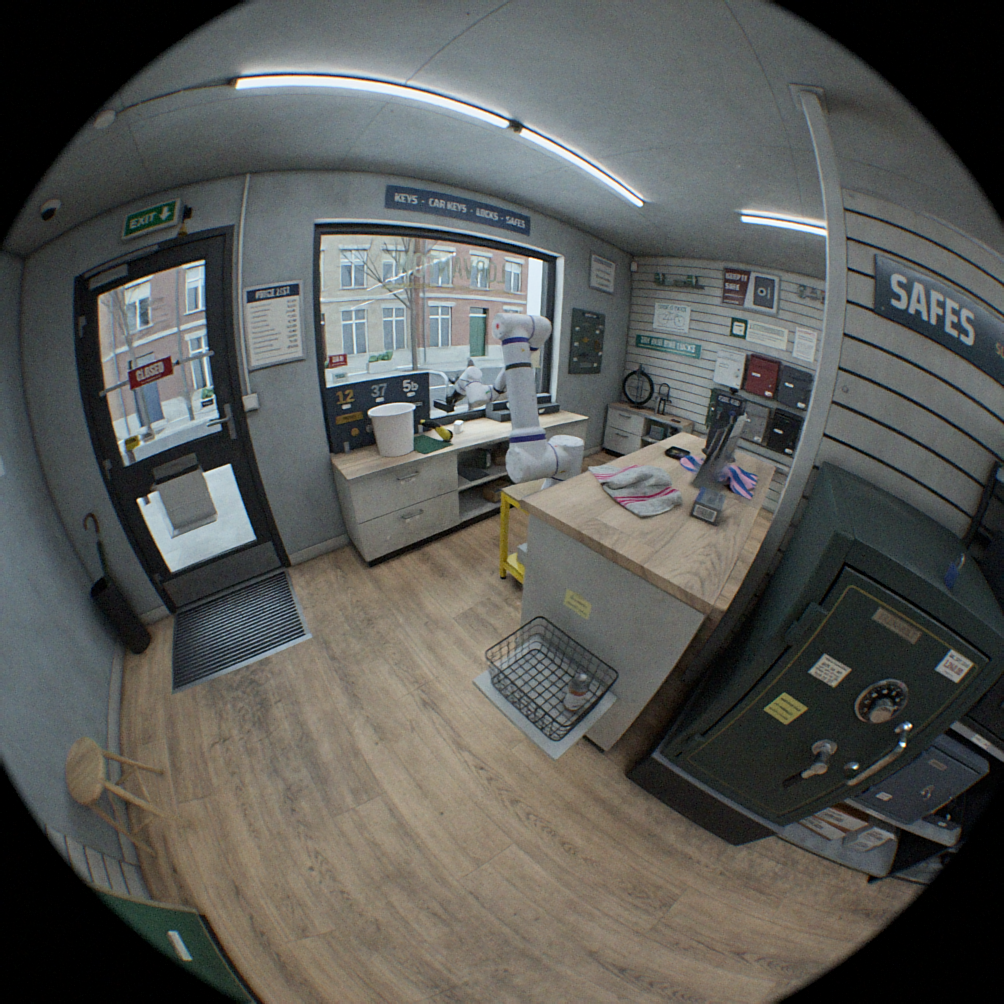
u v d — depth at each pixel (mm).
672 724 904
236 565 1596
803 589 389
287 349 1382
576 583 813
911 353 323
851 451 568
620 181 1249
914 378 340
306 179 932
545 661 940
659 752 756
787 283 1822
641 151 869
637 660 723
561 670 910
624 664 762
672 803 733
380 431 1747
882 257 269
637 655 718
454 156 1077
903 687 208
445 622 1606
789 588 491
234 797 602
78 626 554
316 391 1603
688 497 912
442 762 967
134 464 961
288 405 1521
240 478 1471
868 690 272
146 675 873
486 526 2402
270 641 1334
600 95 509
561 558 828
